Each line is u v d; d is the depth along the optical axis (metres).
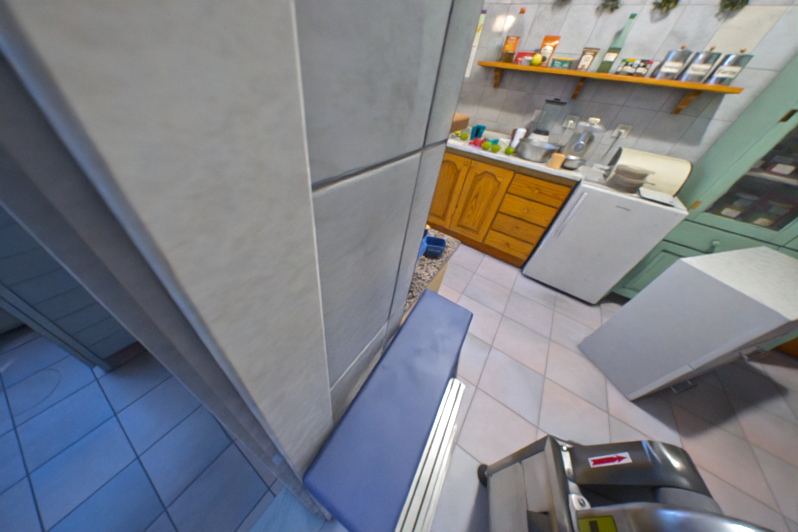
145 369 1.209
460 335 0.448
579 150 1.667
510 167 1.819
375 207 0.184
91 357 1.099
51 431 0.990
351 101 0.119
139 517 0.839
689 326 1.091
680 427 1.256
